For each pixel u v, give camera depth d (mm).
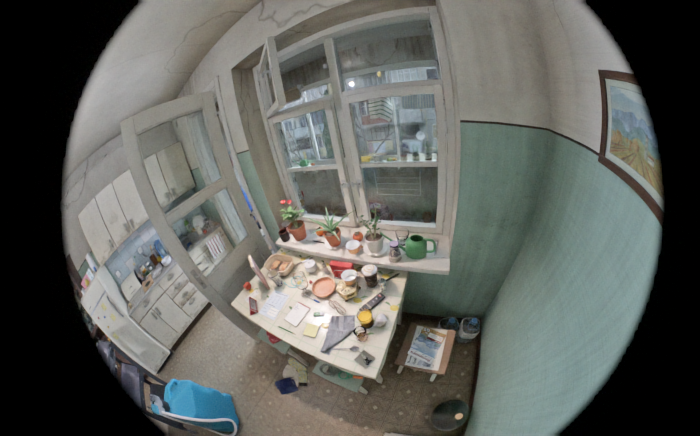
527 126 510
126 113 528
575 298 247
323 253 1218
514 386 332
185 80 958
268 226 1496
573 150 322
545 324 363
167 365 688
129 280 759
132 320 514
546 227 530
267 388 918
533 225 654
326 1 485
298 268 1279
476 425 353
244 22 602
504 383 422
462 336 1069
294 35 705
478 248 884
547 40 232
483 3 299
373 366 632
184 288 1373
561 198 424
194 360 953
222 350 1187
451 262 999
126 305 562
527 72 394
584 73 138
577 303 228
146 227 1219
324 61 2053
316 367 854
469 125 621
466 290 1075
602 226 188
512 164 616
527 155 566
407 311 1439
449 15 398
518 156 588
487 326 991
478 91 535
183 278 1389
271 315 926
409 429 579
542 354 290
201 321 1473
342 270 1098
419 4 496
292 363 1173
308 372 1108
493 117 562
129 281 752
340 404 842
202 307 1556
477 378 752
